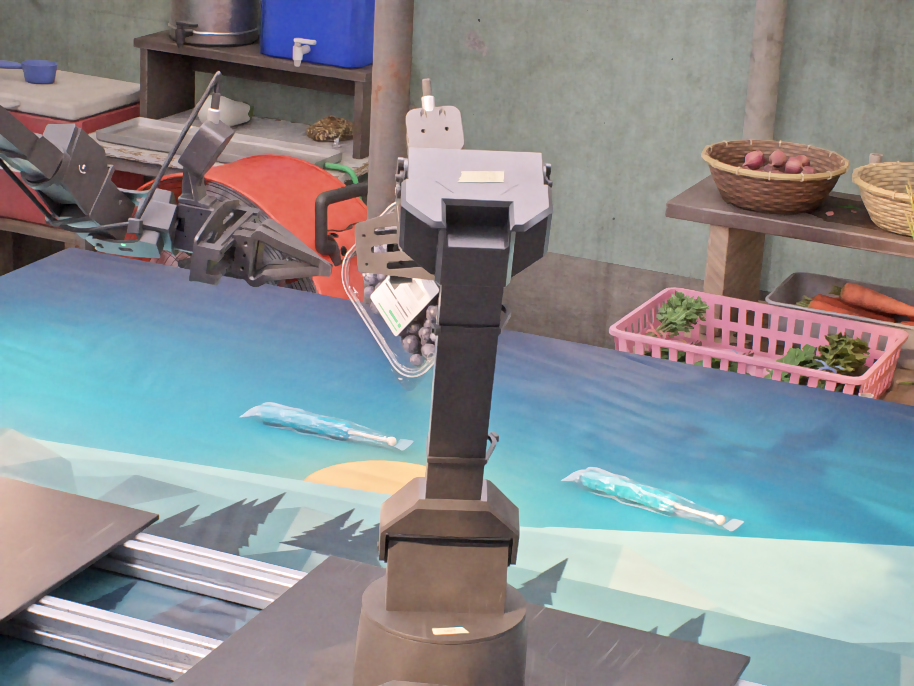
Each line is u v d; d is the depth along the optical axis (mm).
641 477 2101
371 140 2597
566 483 2076
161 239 1896
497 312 1350
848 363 3121
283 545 1901
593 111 4475
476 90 4582
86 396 2236
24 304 2520
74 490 1995
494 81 4557
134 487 2010
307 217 3762
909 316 3340
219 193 3923
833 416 2298
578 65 4461
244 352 2396
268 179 3825
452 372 1387
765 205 3292
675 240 4476
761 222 3283
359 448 2135
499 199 1318
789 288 3465
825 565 1923
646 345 3132
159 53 4623
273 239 1884
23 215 4683
